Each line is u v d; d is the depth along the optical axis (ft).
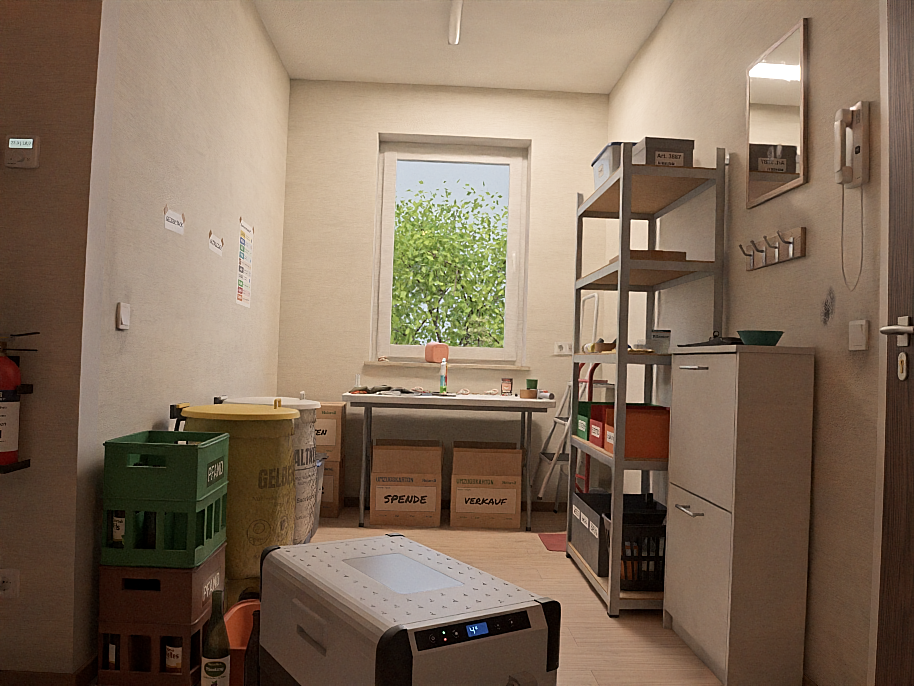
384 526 13.987
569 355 16.078
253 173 13.011
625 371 9.362
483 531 13.853
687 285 10.951
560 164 16.168
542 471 15.994
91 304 6.840
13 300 6.652
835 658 6.615
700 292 10.414
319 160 15.946
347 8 12.602
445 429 15.926
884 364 6.026
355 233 15.942
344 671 4.711
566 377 16.064
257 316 13.757
